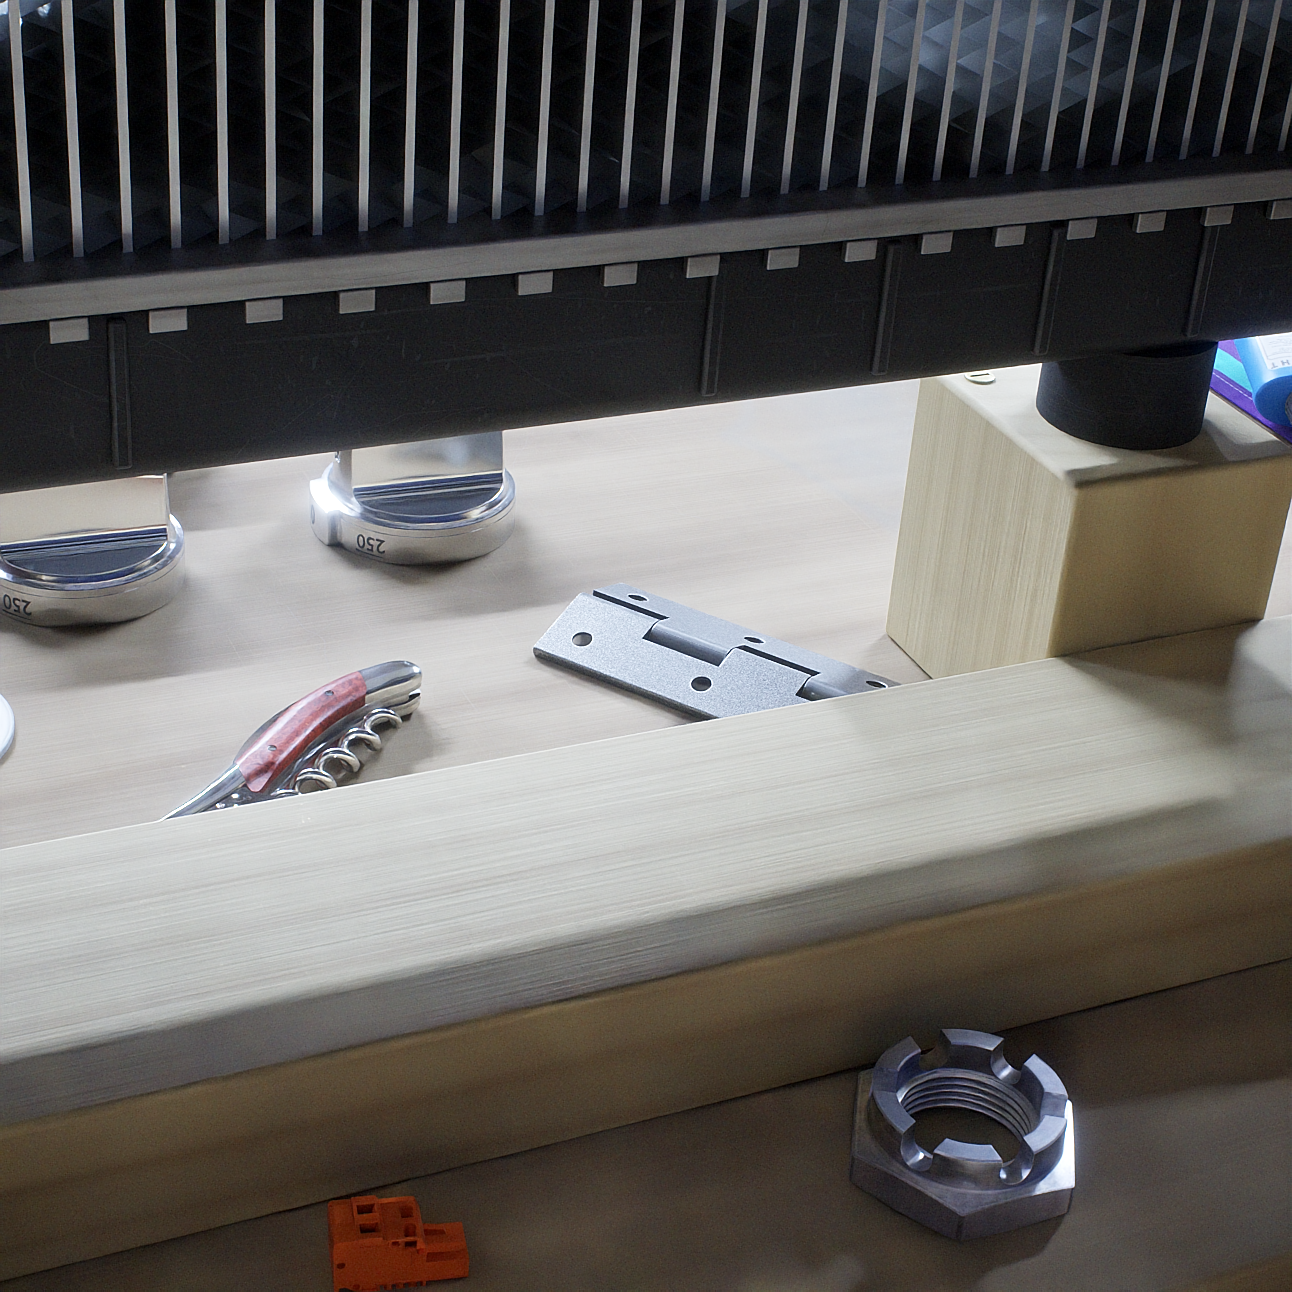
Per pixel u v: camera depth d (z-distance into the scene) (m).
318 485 0.729
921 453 0.665
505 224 0.515
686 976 0.496
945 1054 0.518
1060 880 0.535
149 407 0.495
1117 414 0.614
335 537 0.721
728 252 0.536
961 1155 0.484
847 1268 0.480
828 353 0.560
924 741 0.580
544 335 0.526
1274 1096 0.535
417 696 0.642
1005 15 0.552
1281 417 0.843
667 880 0.524
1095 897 0.537
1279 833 0.557
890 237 0.552
